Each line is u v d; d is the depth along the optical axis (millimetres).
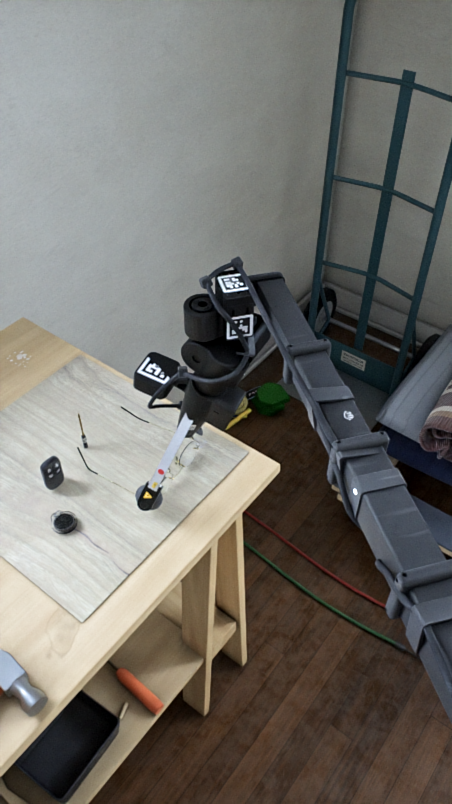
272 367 2306
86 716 1221
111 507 960
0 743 735
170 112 1438
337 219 2319
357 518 568
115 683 1268
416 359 2099
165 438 1054
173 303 1772
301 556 1777
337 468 581
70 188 1304
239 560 1190
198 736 1454
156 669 1288
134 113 1354
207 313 732
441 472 1707
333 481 600
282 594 1698
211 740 1448
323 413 613
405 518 527
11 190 1194
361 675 1551
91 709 1228
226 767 1410
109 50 1231
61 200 1299
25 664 799
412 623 475
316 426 639
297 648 1597
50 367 1174
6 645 815
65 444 1044
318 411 602
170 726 1468
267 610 1666
